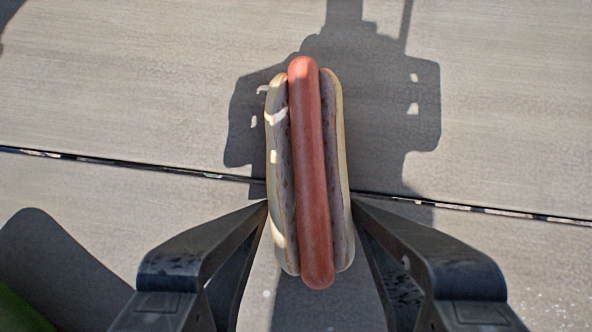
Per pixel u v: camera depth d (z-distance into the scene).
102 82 0.174
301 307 0.150
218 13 0.182
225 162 0.164
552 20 0.179
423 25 0.179
